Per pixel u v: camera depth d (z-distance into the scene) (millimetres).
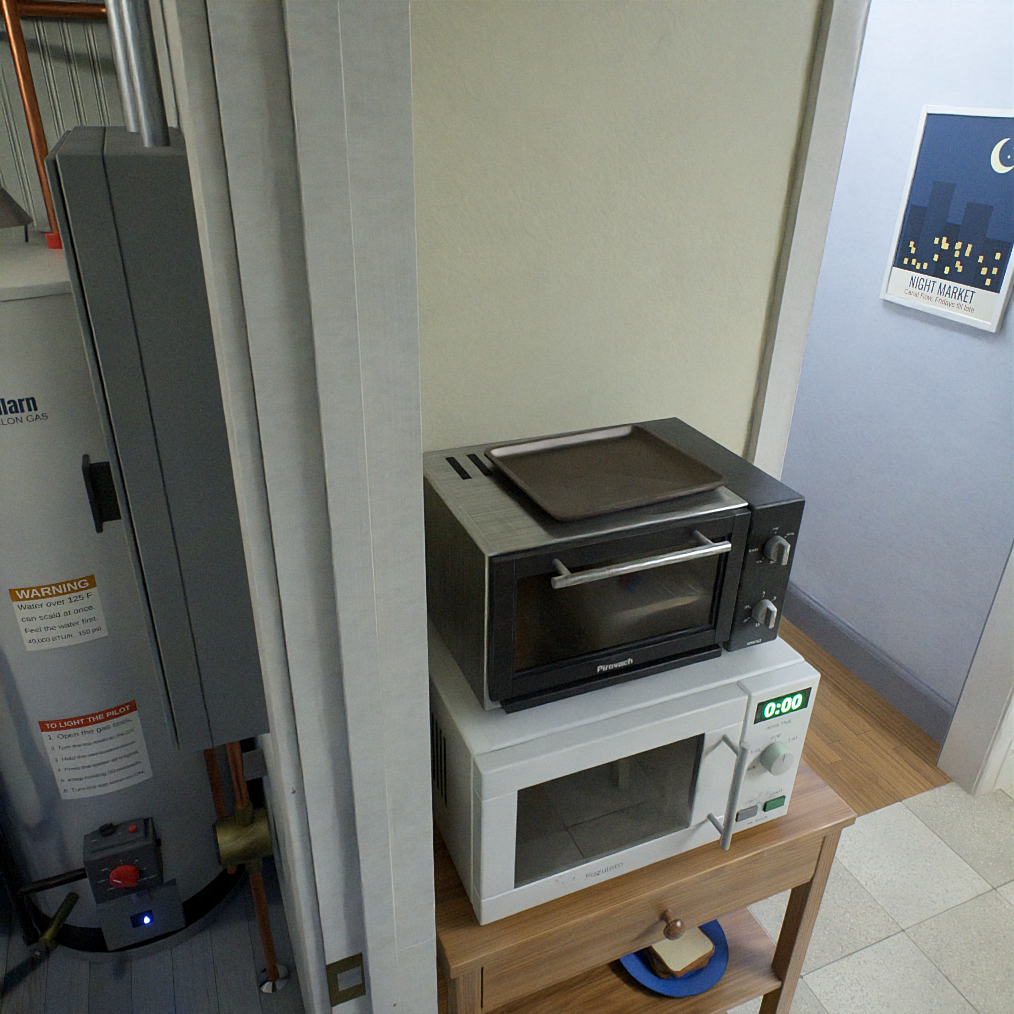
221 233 518
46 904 1801
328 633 671
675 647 1037
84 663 1508
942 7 2153
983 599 2324
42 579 1411
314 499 615
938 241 2260
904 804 2315
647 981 1380
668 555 906
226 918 1956
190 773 1762
